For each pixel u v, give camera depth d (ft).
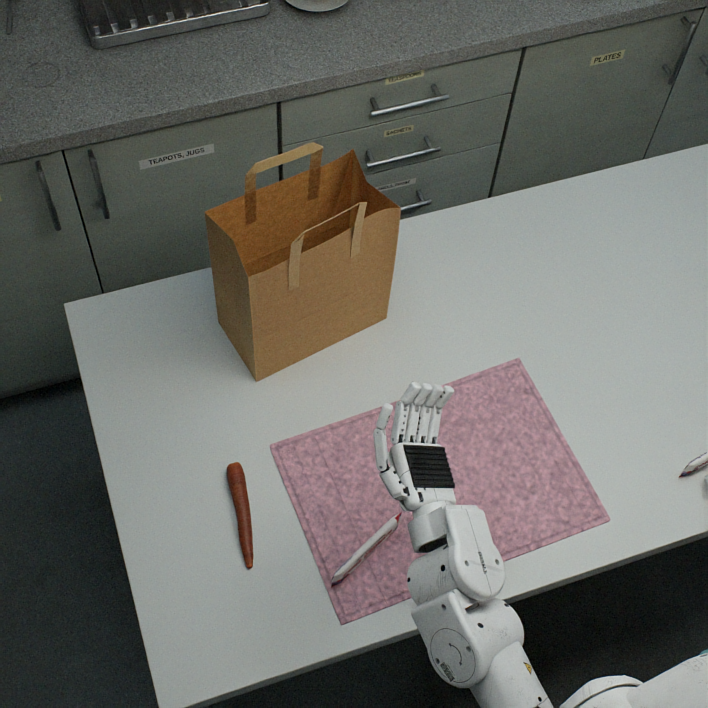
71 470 7.839
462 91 6.697
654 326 5.941
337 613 4.951
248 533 5.102
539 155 7.565
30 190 6.112
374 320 5.842
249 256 5.513
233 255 5.025
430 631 3.975
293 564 5.089
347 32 6.262
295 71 6.063
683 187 6.528
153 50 6.115
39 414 8.088
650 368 5.785
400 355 5.771
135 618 7.244
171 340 5.770
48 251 6.606
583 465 5.442
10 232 6.346
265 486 5.310
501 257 6.172
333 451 5.419
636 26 6.754
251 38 6.202
